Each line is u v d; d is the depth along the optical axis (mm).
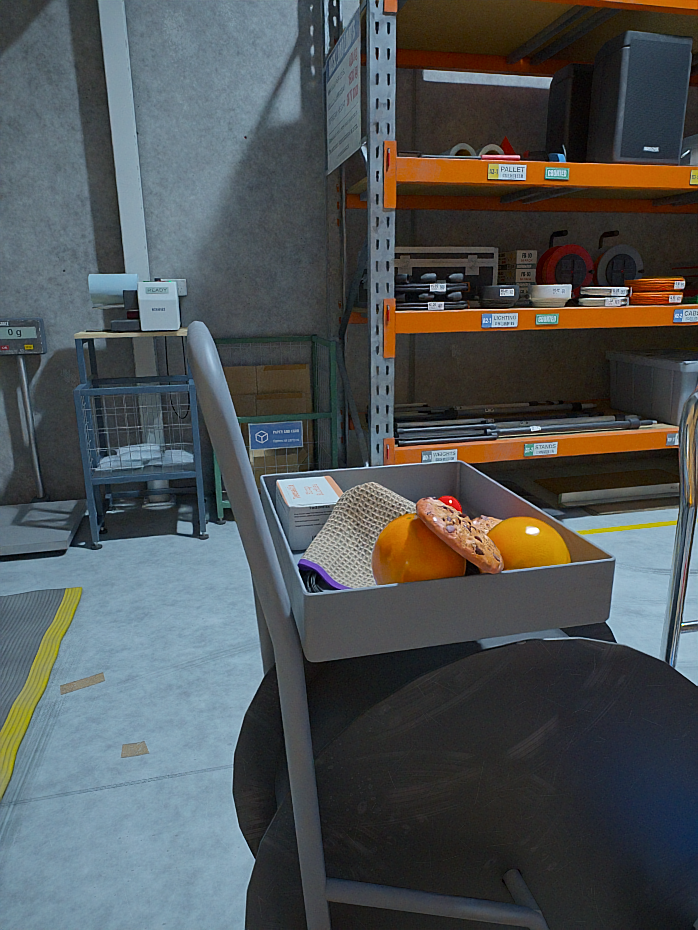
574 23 2670
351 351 3372
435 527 495
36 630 2014
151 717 1617
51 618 2085
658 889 769
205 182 3007
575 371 3699
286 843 627
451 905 624
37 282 2957
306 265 3208
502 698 640
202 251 3082
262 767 833
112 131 2765
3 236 2879
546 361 3641
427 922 697
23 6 2679
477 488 812
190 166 2975
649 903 772
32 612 2135
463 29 2716
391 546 523
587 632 896
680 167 2548
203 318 3162
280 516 764
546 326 2595
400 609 508
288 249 3168
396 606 507
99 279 2774
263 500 772
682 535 928
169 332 2699
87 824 1294
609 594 552
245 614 2125
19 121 2780
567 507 3070
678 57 2463
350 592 494
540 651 636
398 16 2577
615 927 769
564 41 2786
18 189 2845
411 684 611
